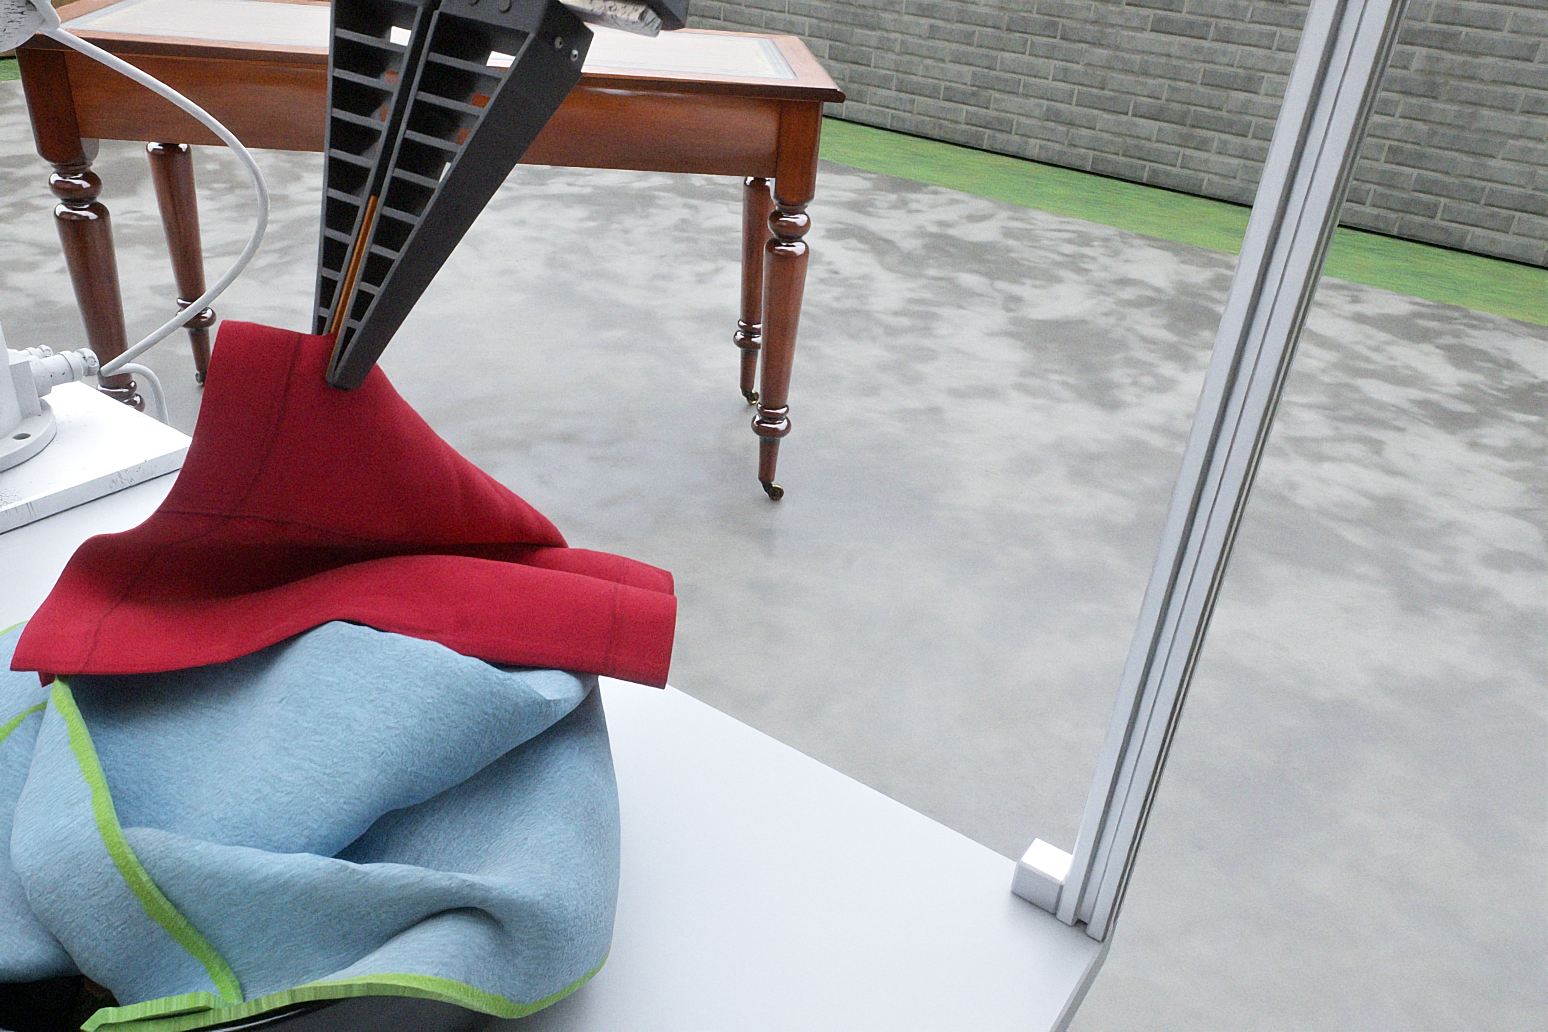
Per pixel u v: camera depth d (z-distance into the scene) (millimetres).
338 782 351
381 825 368
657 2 338
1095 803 442
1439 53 4011
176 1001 309
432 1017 354
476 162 357
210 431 362
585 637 410
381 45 365
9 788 376
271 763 358
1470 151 4063
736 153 1896
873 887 481
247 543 426
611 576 480
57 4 5066
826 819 512
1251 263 342
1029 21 4701
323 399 373
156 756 384
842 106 5276
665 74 1839
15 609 594
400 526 419
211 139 1809
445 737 363
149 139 1801
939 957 453
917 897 478
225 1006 324
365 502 404
